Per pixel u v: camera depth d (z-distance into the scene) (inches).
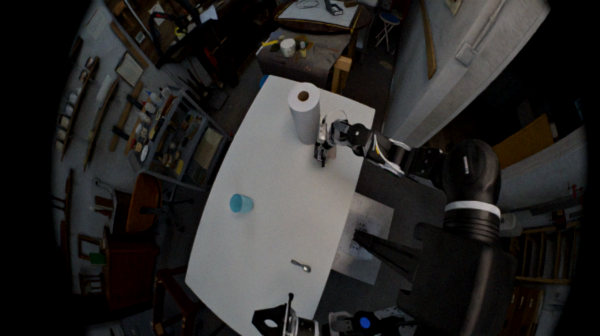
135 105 29.97
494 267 2.92
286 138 27.17
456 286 4.12
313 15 34.28
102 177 19.52
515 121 41.05
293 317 9.96
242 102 65.12
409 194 51.76
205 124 41.62
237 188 25.07
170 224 50.83
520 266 25.98
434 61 21.01
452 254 5.11
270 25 71.04
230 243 22.64
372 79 66.11
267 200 24.39
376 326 9.82
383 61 68.82
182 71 49.27
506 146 27.77
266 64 33.72
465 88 17.45
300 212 23.76
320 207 23.87
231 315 19.31
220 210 24.12
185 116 43.84
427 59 24.22
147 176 30.92
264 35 76.59
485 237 4.26
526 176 15.74
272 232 23.06
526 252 21.58
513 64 31.84
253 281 21.06
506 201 27.60
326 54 31.14
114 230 22.50
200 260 21.74
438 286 5.18
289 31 34.66
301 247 22.39
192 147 39.12
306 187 24.76
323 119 17.41
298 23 33.24
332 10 32.41
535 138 13.89
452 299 4.01
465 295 3.45
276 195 24.57
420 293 6.20
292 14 35.04
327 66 29.88
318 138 17.44
